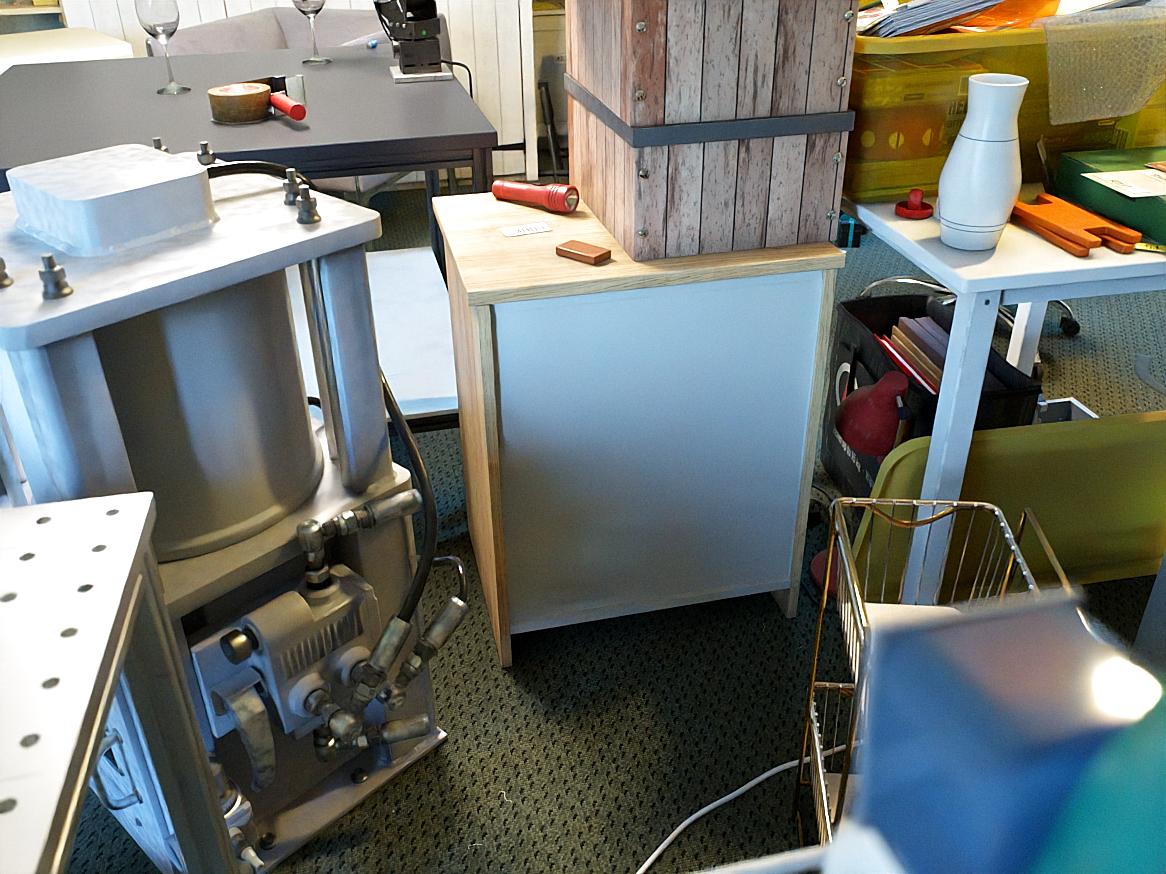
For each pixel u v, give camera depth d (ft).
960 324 4.632
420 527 6.899
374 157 5.857
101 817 4.872
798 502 5.644
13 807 1.988
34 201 3.643
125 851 4.705
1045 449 5.340
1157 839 0.552
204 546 3.962
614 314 4.844
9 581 2.556
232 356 3.762
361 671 4.209
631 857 4.638
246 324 3.778
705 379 5.139
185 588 3.798
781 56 4.581
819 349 5.162
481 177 6.069
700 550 5.681
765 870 1.449
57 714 2.160
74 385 3.255
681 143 4.637
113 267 3.426
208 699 4.033
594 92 5.128
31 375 3.176
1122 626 5.938
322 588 4.172
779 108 4.697
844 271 10.846
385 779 5.007
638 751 5.177
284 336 4.033
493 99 13.251
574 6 5.310
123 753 4.072
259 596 4.206
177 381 3.652
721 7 4.416
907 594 5.439
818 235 5.054
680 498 5.471
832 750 5.132
